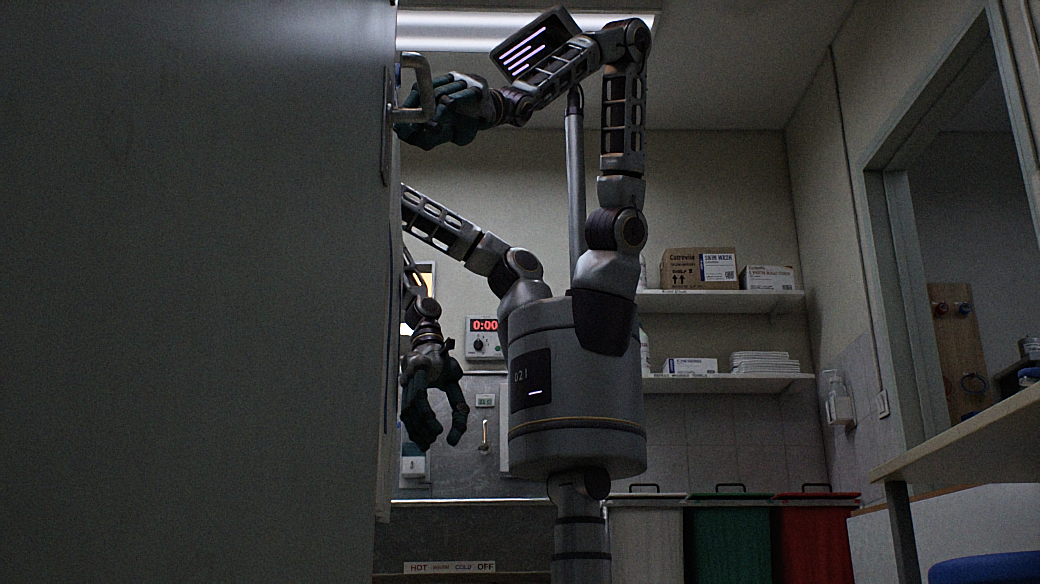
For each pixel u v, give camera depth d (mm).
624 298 2432
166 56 470
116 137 410
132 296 425
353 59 998
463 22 3686
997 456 1838
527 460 2331
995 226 4454
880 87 3473
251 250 612
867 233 3549
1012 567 1588
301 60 760
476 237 2714
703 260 4084
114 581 404
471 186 4408
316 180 808
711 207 4425
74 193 371
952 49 2906
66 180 365
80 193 376
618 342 2397
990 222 4460
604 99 2493
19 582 327
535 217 4366
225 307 557
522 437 2363
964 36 2844
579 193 2721
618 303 2395
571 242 2674
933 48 3060
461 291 4219
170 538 469
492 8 3607
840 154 3860
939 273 4354
